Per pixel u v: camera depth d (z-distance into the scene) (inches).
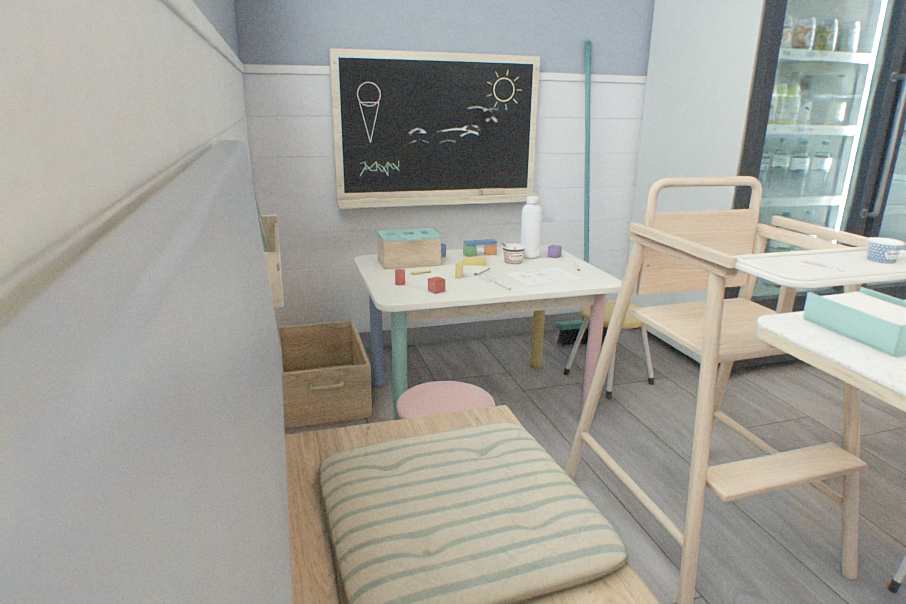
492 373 93.84
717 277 44.45
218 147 30.34
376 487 34.54
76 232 10.79
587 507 33.39
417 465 36.73
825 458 50.09
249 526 13.12
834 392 88.98
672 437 76.46
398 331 67.91
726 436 76.81
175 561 6.80
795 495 65.15
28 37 9.20
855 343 30.65
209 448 9.96
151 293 8.09
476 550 29.84
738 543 57.89
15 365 5.50
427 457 37.49
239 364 16.01
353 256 96.34
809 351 30.27
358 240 95.74
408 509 32.75
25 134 8.85
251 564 12.51
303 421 77.51
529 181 99.88
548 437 76.13
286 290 94.88
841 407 84.52
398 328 67.79
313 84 86.41
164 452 7.10
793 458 50.07
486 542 30.39
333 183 91.74
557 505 33.24
